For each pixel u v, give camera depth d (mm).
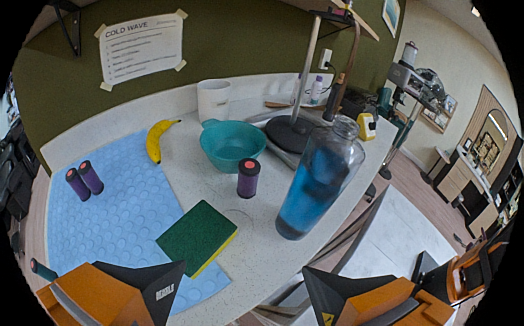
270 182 336
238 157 368
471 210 1076
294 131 448
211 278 187
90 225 182
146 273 60
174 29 311
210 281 183
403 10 1126
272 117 514
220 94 391
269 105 567
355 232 423
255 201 299
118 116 338
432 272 127
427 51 1264
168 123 408
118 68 275
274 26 491
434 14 735
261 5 403
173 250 179
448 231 1089
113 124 338
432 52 1193
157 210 247
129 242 192
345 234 455
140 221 224
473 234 845
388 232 235
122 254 173
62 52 120
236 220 266
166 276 67
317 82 598
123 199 244
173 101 437
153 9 237
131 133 390
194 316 141
